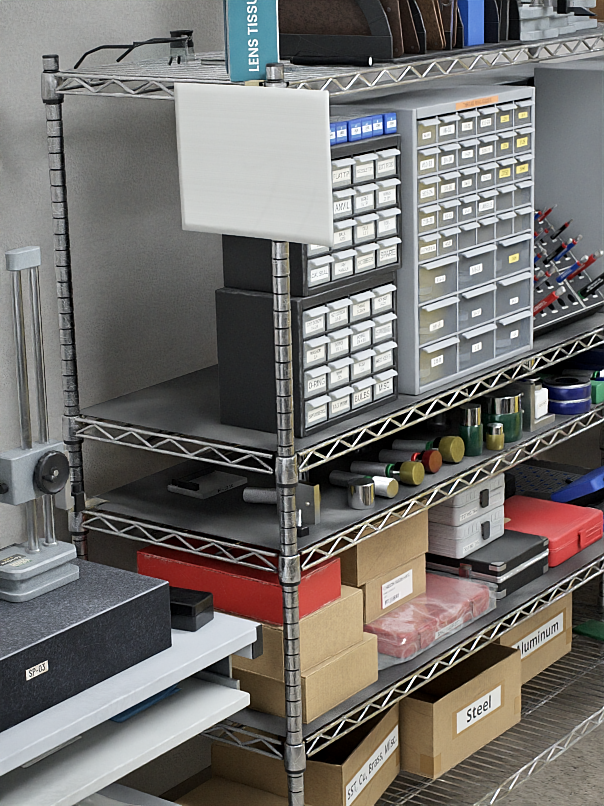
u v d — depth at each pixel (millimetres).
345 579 3167
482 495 3448
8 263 2508
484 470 3209
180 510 2997
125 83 3259
